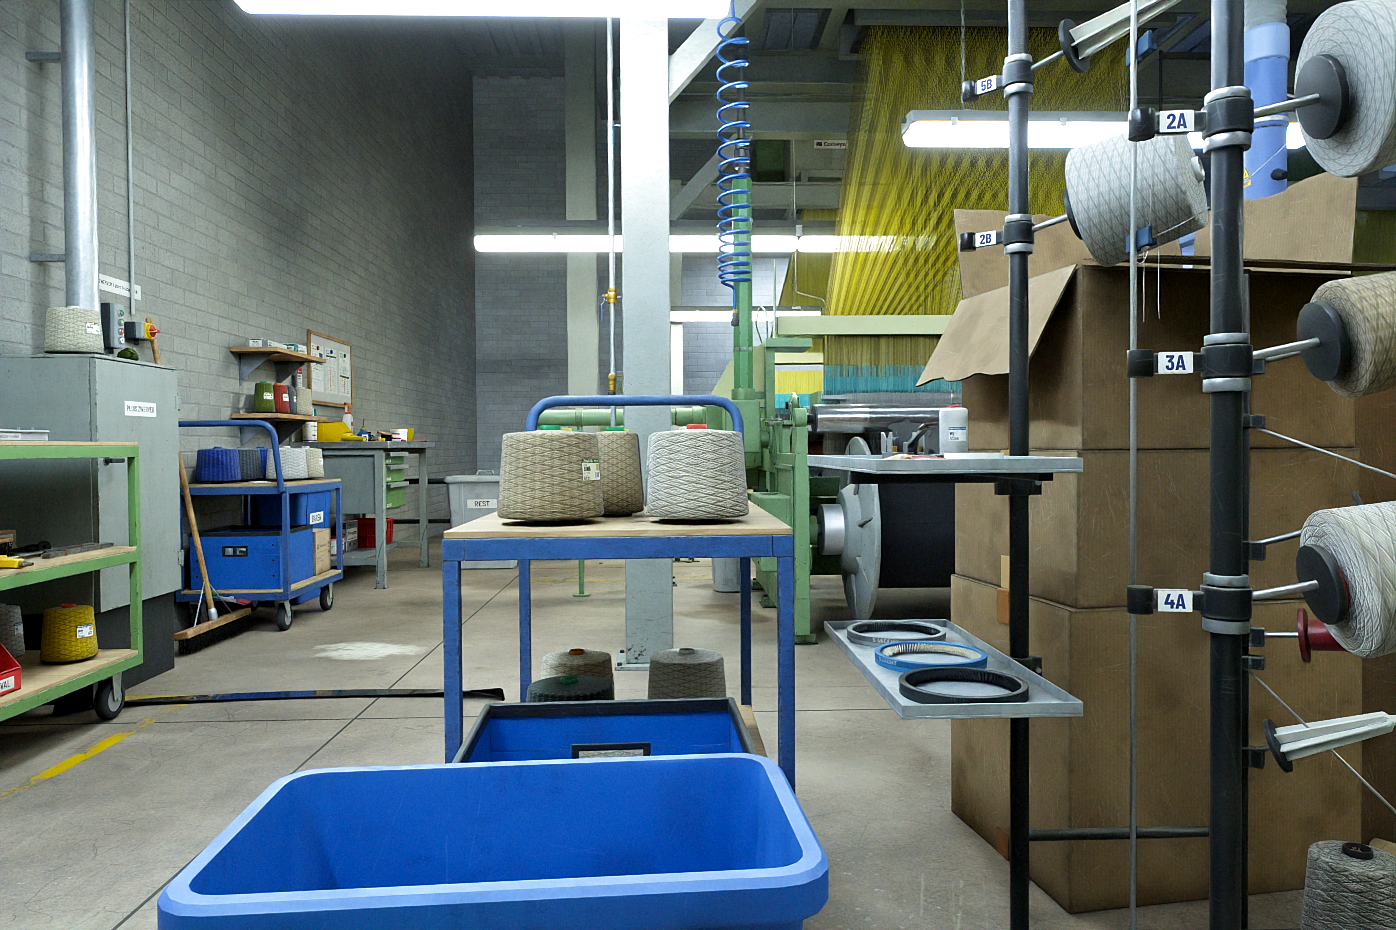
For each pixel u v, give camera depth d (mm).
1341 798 1760
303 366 5794
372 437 6081
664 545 1505
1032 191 5003
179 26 4337
